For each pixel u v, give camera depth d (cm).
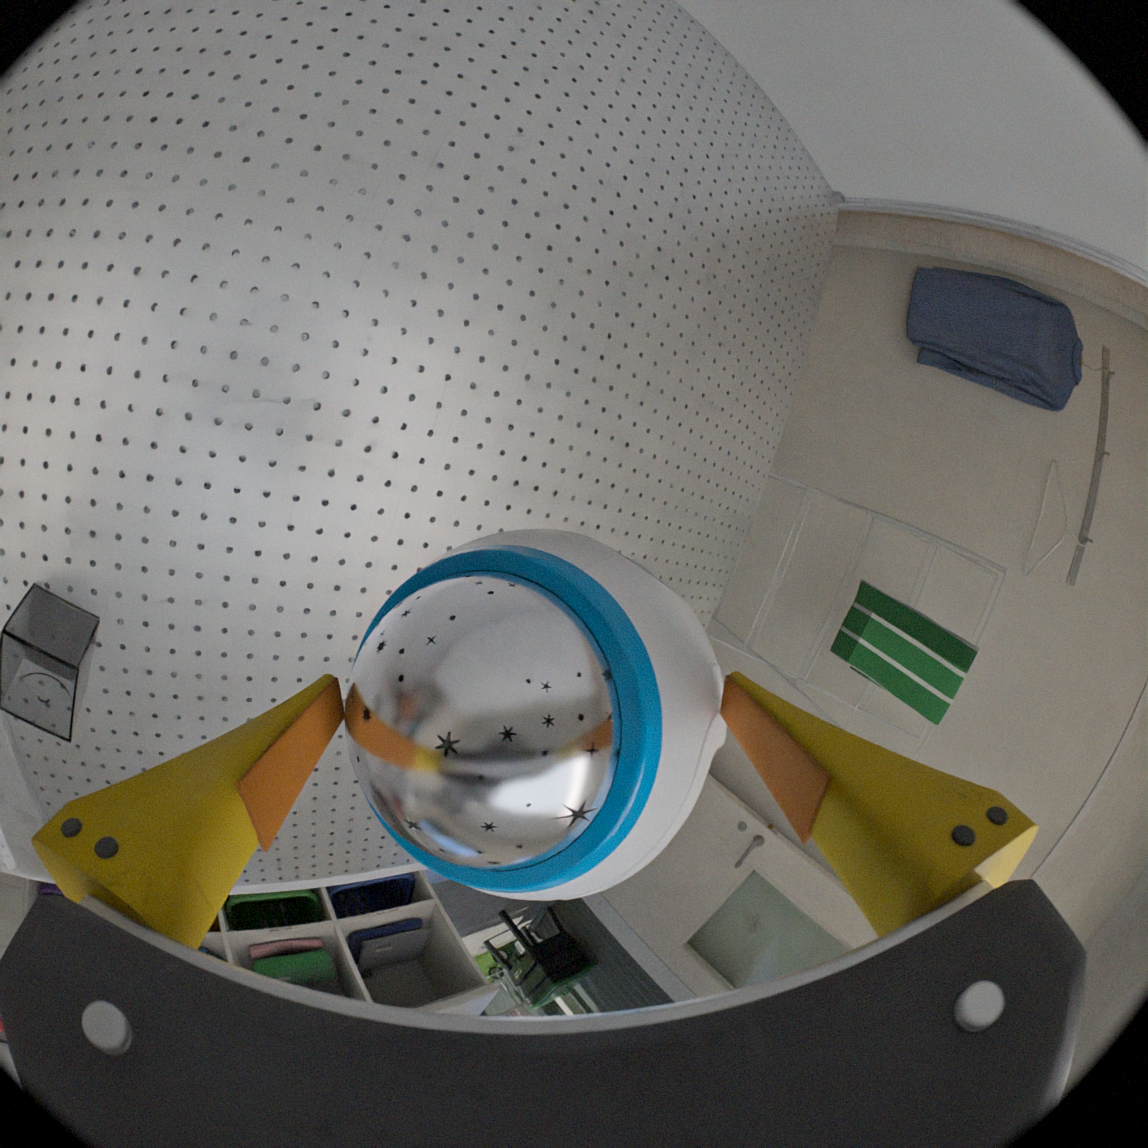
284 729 8.0
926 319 113.0
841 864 5.5
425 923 131.3
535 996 235.6
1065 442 78.0
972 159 24.4
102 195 13.0
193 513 28.5
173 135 14.0
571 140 31.3
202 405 26.0
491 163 29.1
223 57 11.7
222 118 15.6
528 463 44.5
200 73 11.6
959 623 113.0
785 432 172.0
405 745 8.4
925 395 122.7
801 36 22.1
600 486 51.0
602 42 25.6
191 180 17.2
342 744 45.0
